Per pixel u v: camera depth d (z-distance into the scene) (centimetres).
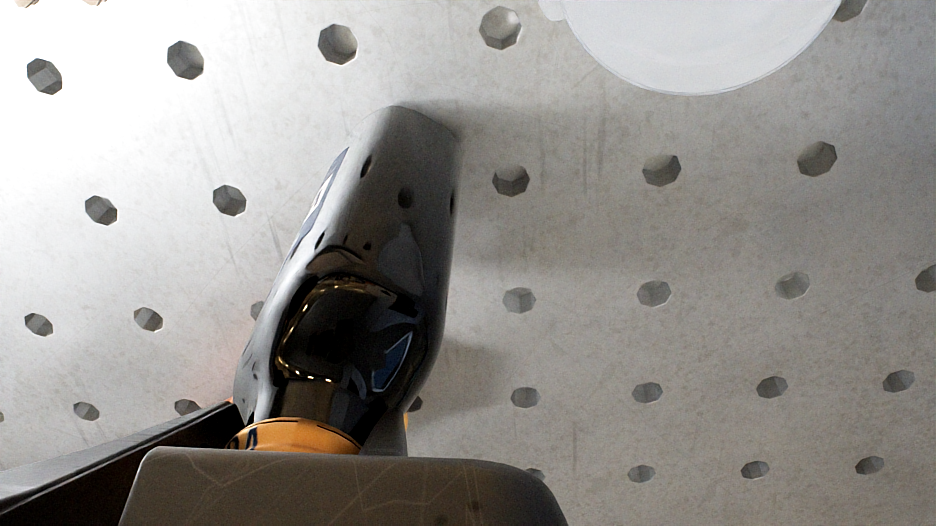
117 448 10.5
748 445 29.8
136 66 21.9
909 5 19.5
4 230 25.8
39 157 24.0
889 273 24.5
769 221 23.7
